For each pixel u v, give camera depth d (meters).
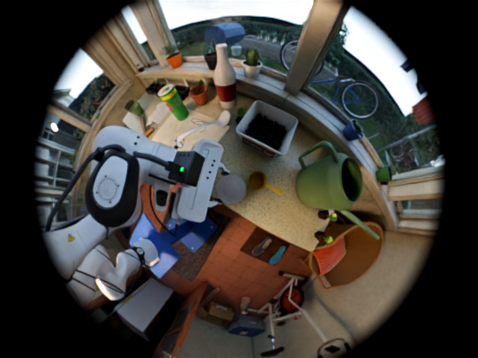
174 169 0.116
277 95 0.311
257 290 0.924
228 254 1.021
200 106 0.434
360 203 0.499
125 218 0.086
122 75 0.337
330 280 0.488
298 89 0.269
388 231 0.309
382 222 0.361
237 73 0.329
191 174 0.122
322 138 0.393
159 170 0.152
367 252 0.377
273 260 0.984
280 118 0.349
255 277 0.965
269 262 0.980
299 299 0.575
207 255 1.012
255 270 0.984
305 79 0.235
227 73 0.247
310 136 0.409
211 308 0.708
